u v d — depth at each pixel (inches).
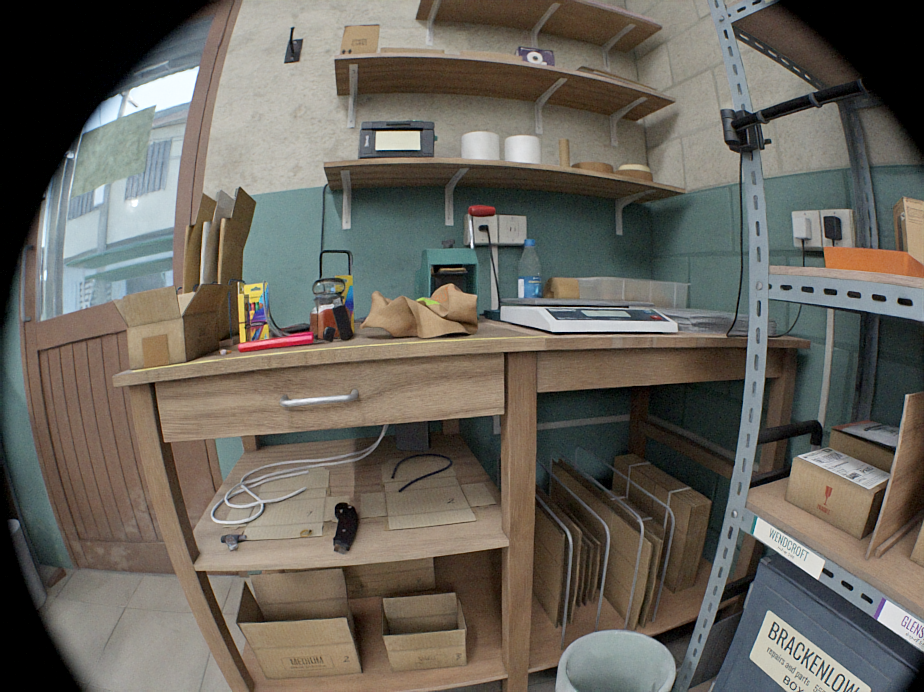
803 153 28.16
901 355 23.15
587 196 51.39
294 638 28.89
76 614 33.24
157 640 35.04
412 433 45.47
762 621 22.08
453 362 25.19
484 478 39.14
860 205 23.27
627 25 39.12
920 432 14.45
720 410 46.41
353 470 40.78
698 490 50.84
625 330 27.31
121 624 35.28
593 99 44.32
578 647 29.66
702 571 44.59
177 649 34.78
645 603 36.49
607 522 41.23
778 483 25.08
